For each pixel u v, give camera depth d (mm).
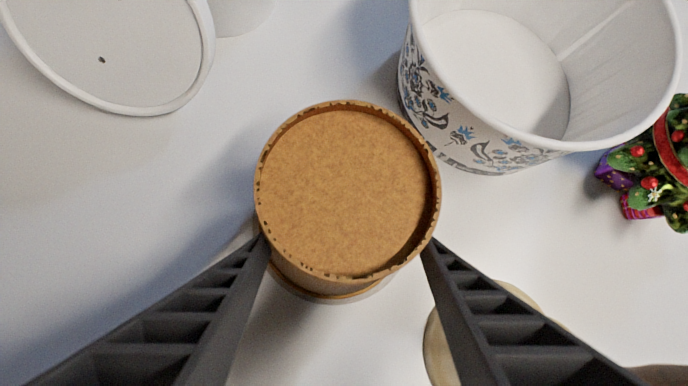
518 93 263
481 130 190
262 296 216
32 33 191
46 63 202
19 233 208
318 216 151
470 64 263
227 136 236
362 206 154
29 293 202
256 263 140
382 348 218
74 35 193
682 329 244
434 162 154
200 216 223
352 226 152
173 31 193
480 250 240
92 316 203
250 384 205
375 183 157
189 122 235
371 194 156
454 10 273
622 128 196
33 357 195
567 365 92
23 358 194
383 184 158
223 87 244
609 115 224
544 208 252
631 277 249
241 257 141
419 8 242
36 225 210
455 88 174
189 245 218
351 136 161
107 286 207
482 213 246
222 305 109
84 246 211
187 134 233
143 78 210
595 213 256
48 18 186
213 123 237
